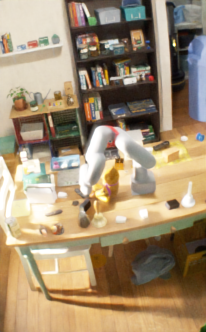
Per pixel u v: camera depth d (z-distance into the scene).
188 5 5.238
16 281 1.997
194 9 4.755
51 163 2.090
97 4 2.969
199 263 1.836
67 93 3.227
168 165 1.860
